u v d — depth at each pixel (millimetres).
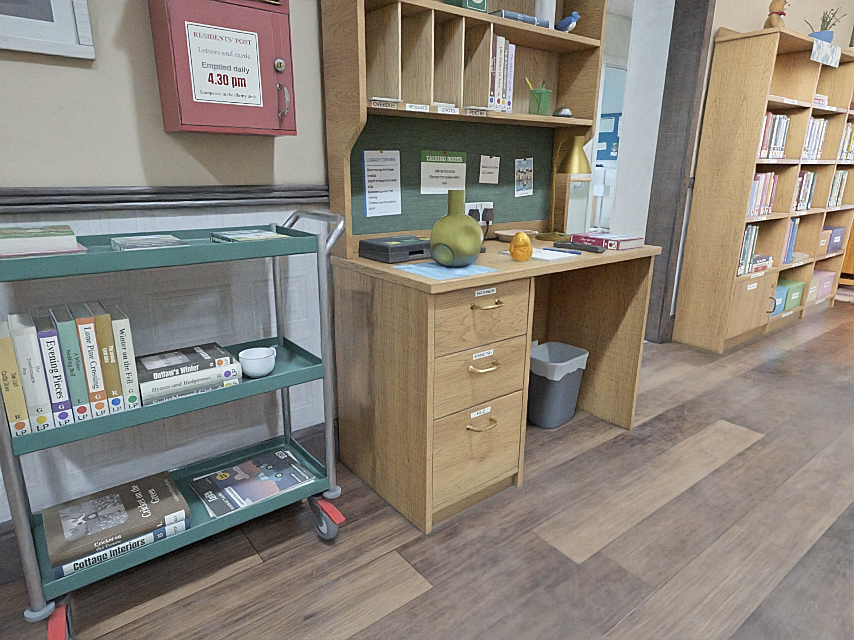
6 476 1052
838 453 2086
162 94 1373
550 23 1957
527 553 1526
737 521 1679
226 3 1314
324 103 1670
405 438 1597
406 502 1652
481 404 1624
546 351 2361
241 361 1400
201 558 1496
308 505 1726
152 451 1584
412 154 1867
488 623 1294
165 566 1467
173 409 1224
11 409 1076
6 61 1204
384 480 1739
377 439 1731
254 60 1374
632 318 2138
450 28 1705
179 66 1276
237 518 1386
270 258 1673
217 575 1435
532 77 2141
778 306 3618
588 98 2134
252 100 1392
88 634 1261
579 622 1302
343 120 1579
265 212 1631
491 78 1792
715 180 3029
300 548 1536
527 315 1667
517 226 2267
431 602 1353
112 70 1323
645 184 3356
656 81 3203
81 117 1306
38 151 1271
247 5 1337
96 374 1155
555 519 1672
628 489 1832
